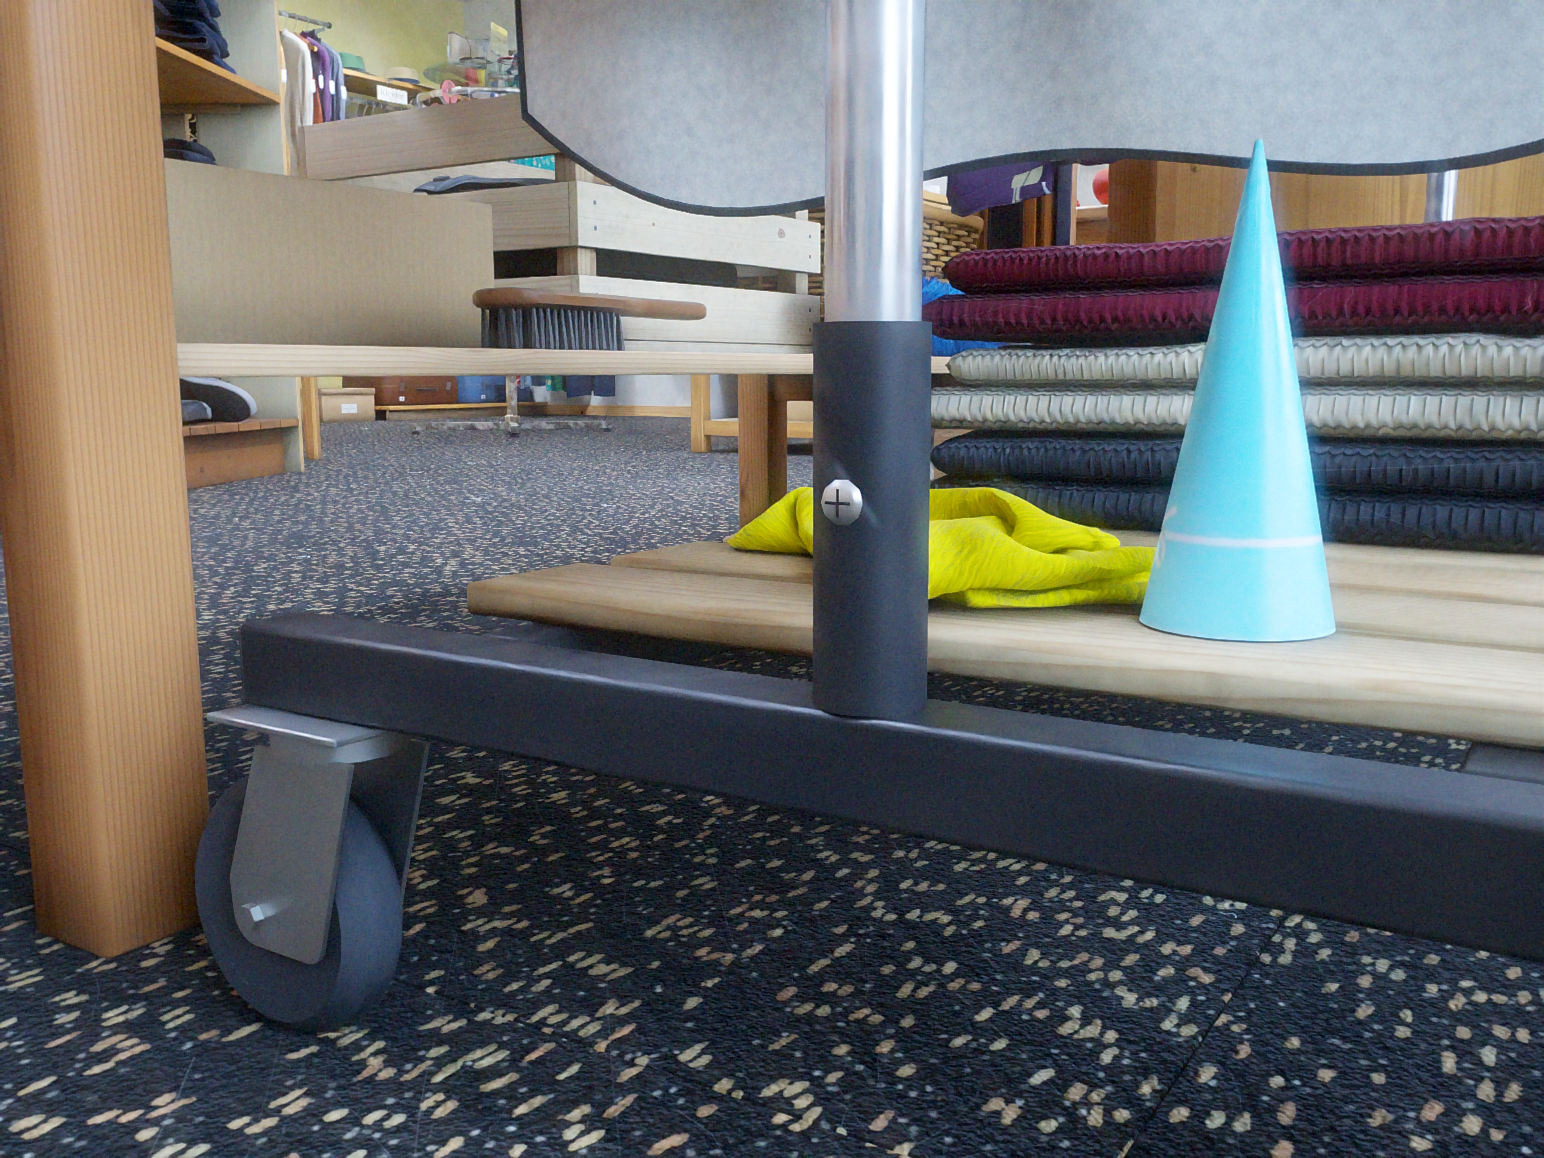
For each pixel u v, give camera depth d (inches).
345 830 18.92
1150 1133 17.32
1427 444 23.10
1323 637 15.22
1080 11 16.93
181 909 23.51
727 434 161.89
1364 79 15.60
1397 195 50.47
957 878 26.06
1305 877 11.46
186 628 23.16
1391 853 11.06
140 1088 18.49
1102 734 12.96
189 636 23.22
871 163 12.94
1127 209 65.12
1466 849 10.75
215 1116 17.79
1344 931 23.54
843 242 13.17
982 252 26.33
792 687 14.94
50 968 22.23
